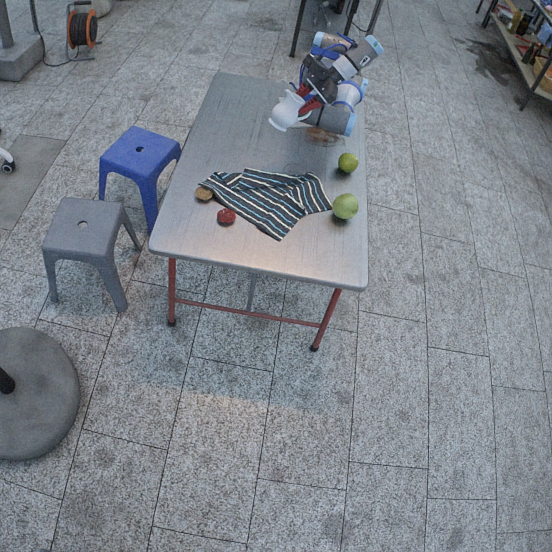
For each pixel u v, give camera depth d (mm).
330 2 2905
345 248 1232
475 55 3390
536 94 2813
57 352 1351
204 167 1322
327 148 1460
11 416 1195
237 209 1243
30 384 1264
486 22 3835
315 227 1257
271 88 1614
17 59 2155
